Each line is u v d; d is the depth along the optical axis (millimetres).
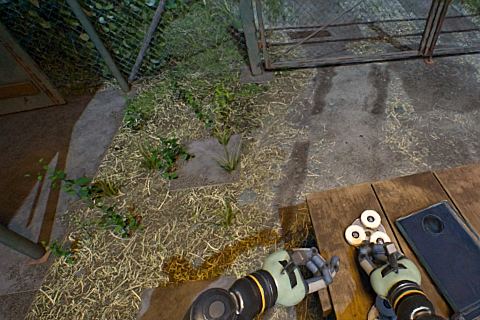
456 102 2316
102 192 1701
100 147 1958
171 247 1460
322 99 2349
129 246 1465
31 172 1804
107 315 1244
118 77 2295
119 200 1661
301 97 2369
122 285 1331
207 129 2093
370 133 2059
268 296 412
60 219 1569
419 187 771
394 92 2416
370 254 591
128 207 1628
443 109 2252
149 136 2042
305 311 1253
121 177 1781
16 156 1901
